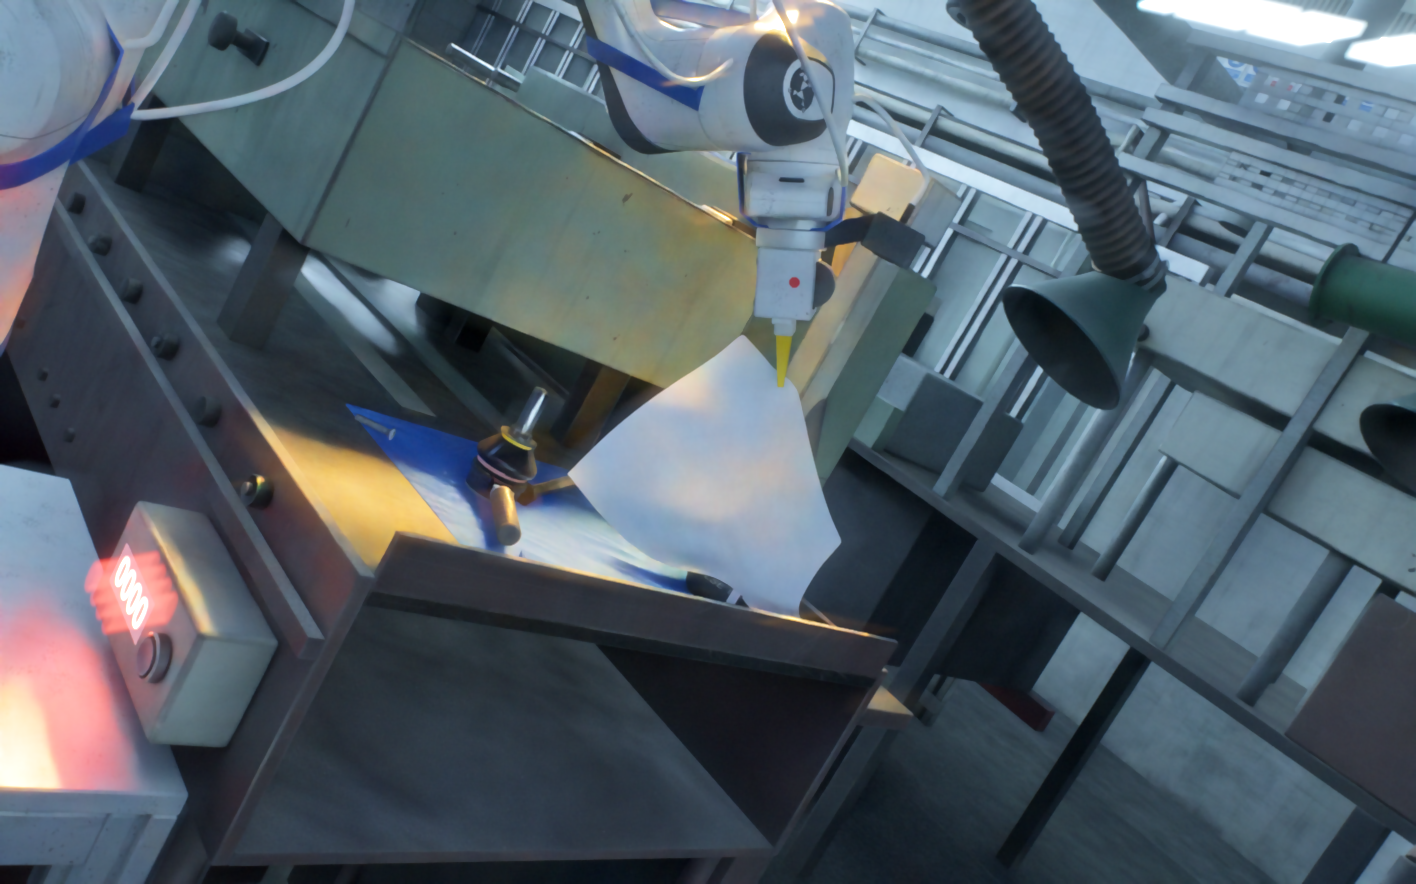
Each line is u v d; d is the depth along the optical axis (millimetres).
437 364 1267
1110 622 2580
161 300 989
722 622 901
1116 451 3431
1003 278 4970
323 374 1036
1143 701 5922
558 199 1049
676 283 1173
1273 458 2442
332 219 935
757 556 1110
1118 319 2173
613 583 810
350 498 804
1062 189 2172
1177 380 3070
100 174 1285
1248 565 5740
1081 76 5872
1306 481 2425
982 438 2938
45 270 1226
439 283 1017
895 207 1199
